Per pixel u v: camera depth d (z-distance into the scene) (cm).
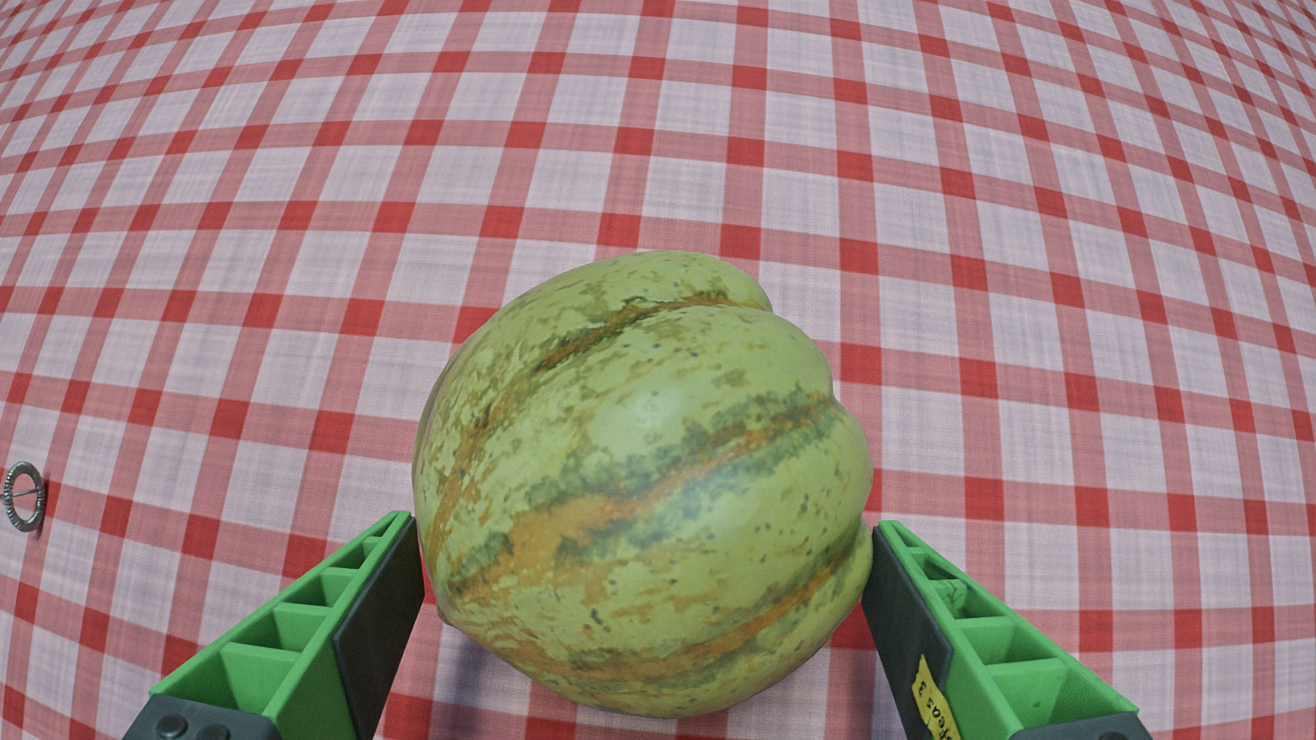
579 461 12.2
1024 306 23.9
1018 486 21.6
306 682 9.4
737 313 13.6
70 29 30.2
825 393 13.7
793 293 23.7
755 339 13.1
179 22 29.3
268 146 25.8
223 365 22.3
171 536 20.1
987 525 21.1
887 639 13.8
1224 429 22.5
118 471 20.8
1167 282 24.7
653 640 12.5
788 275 24.0
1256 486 21.7
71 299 23.2
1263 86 30.5
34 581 19.1
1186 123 28.3
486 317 23.1
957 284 24.1
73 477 20.6
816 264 24.2
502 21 28.3
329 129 26.1
